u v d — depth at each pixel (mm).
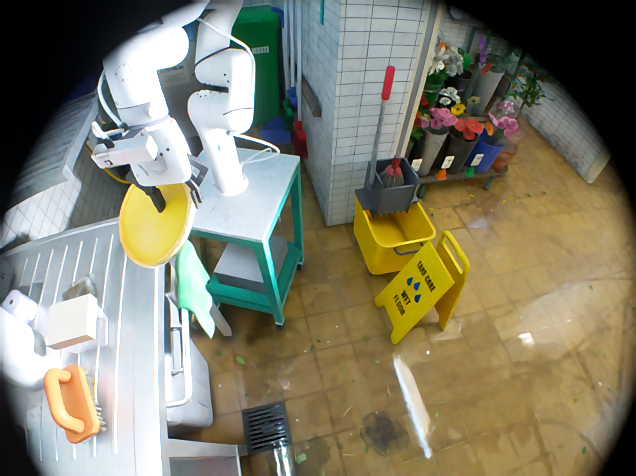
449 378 1393
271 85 2072
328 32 1007
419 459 1219
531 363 1433
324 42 1081
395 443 1250
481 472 1189
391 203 1396
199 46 616
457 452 1232
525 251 1792
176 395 792
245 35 1698
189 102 700
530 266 1735
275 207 921
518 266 1731
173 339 865
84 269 646
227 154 829
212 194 946
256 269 1285
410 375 1397
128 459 461
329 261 1710
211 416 1219
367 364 1419
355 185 1594
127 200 597
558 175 2224
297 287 1620
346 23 886
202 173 497
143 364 539
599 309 1599
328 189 1596
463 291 1632
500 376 1399
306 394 1345
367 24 900
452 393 1358
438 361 1433
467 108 1813
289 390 1351
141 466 454
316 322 1520
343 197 1653
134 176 491
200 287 749
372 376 1391
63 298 604
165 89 1733
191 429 1096
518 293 1636
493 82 1571
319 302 1577
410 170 1341
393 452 1232
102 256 665
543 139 2499
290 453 1224
